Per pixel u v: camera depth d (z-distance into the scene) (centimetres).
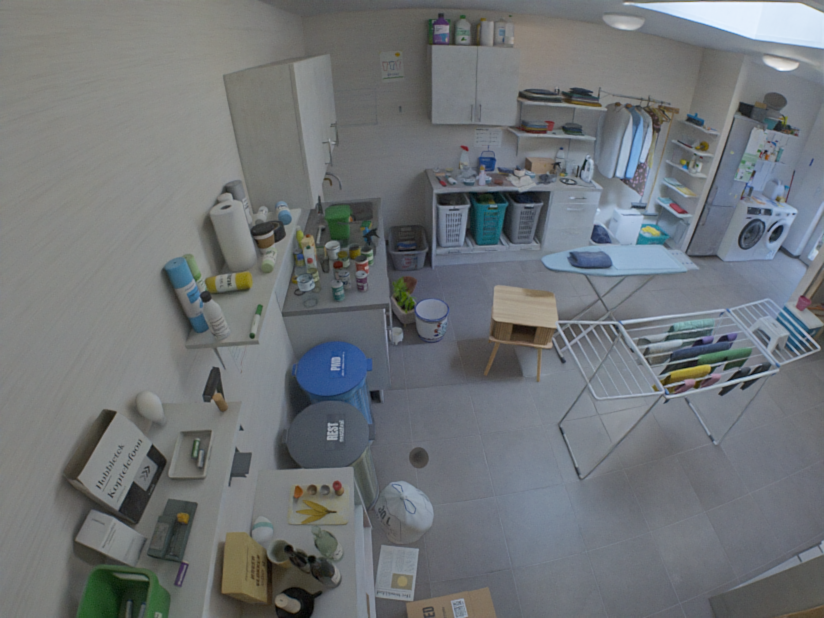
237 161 143.9
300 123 140.7
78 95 52.3
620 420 243.0
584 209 361.1
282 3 179.2
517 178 352.6
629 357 289.5
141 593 47.2
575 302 347.5
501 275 383.4
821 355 271.8
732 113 289.6
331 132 240.7
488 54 279.0
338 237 261.4
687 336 193.4
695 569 156.8
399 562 178.9
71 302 54.2
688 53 299.8
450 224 384.9
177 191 95.6
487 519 197.1
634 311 335.1
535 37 295.3
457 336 316.0
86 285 58.6
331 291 216.6
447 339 313.5
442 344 309.1
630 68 314.2
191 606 47.2
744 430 222.3
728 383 152.2
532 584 165.8
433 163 375.8
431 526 195.5
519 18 283.1
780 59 191.6
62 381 50.3
